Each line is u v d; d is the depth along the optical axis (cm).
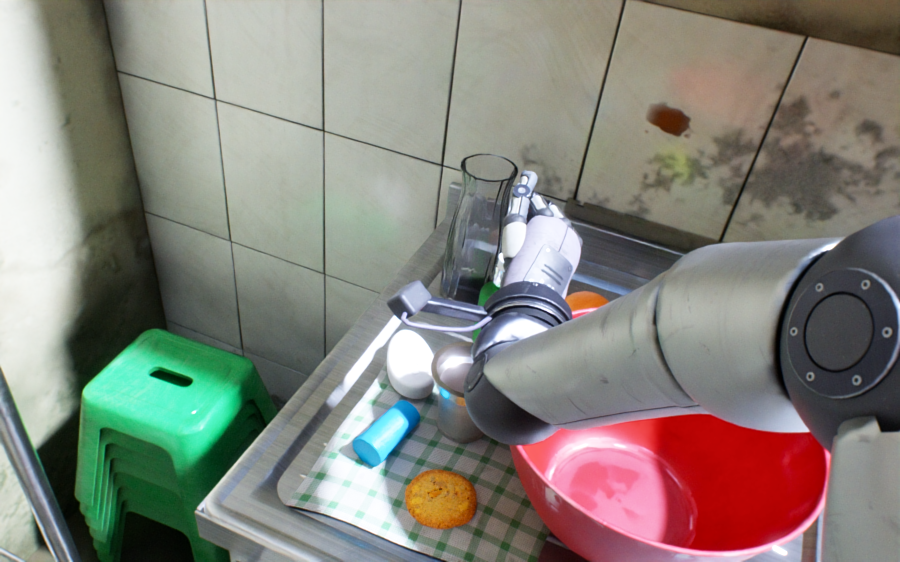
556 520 62.0
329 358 87.0
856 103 82.6
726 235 97.9
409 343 86.6
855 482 19.4
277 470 74.6
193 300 155.0
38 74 112.2
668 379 30.2
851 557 19.2
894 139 83.1
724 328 25.7
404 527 70.7
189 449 115.7
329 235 127.8
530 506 73.8
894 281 19.5
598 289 103.1
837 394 20.2
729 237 97.9
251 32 110.2
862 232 22.0
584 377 35.9
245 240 137.5
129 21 118.6
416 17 98.1
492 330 50.0
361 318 93.0
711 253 29.3
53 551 78.6
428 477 74.7
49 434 141.4
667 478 77.5
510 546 70.1
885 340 19.1
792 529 58.9
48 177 120.5
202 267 147.3
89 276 137.0
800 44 81.5
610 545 58.4
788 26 80.8
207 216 137.9
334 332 142.3
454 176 110.2
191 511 122.3
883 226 21.4
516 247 56.8
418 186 114.0
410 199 116.1
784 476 67.7
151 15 116.1
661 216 100.2
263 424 134.1
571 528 60.5
